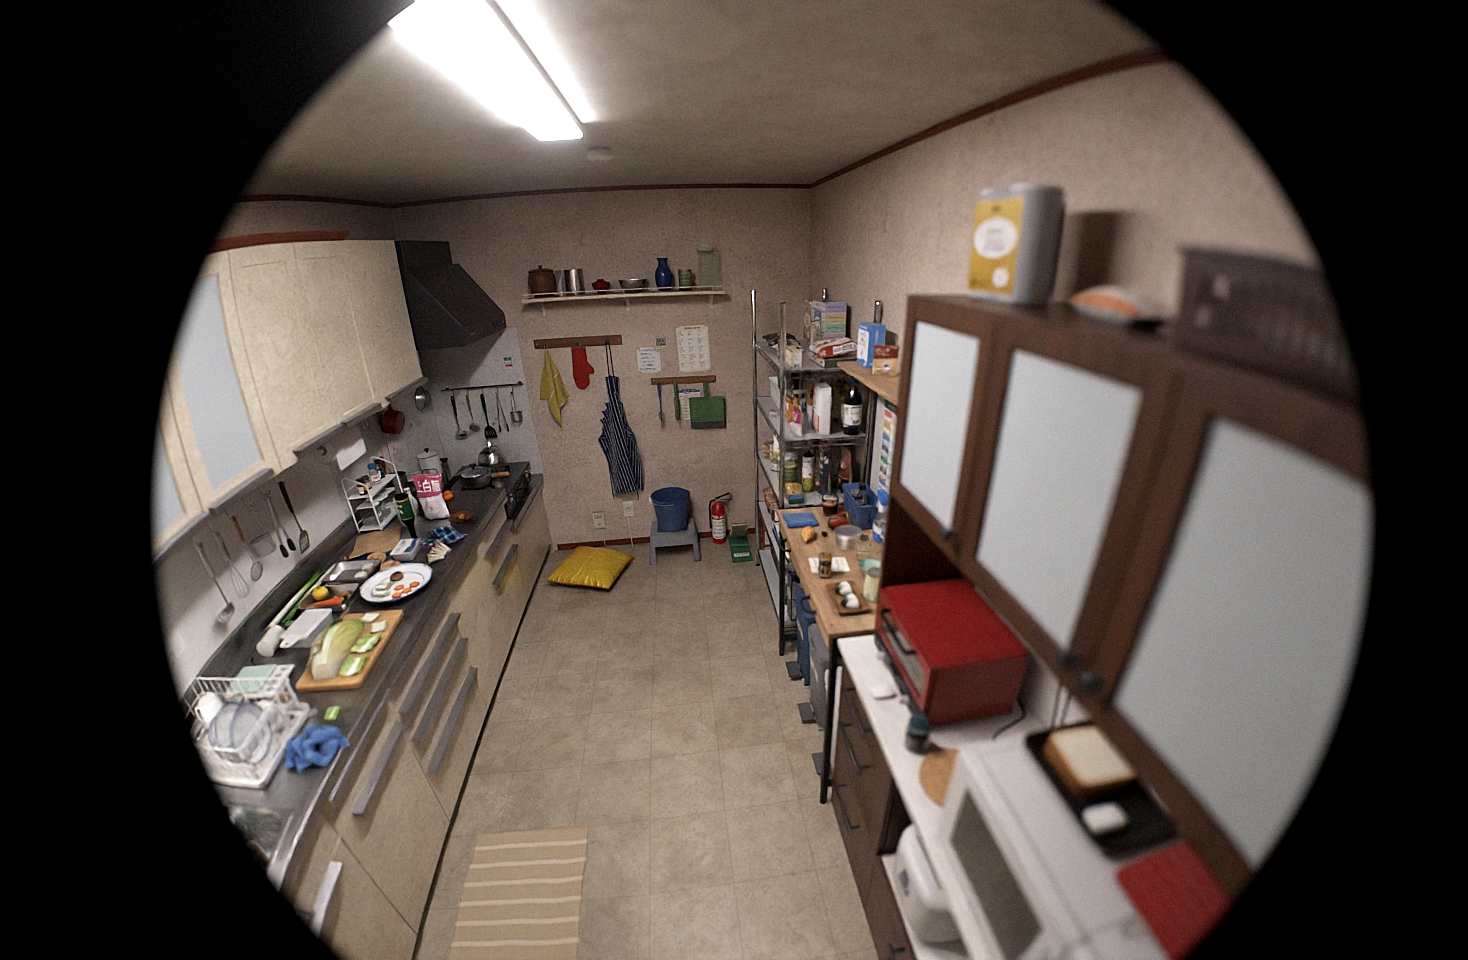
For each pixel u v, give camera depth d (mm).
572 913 1694
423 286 2411
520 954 1557
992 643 1326
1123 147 922
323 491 2200
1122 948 610
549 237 3072
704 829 2008
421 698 1828
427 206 2872
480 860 1847
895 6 775
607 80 1145
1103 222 1014
